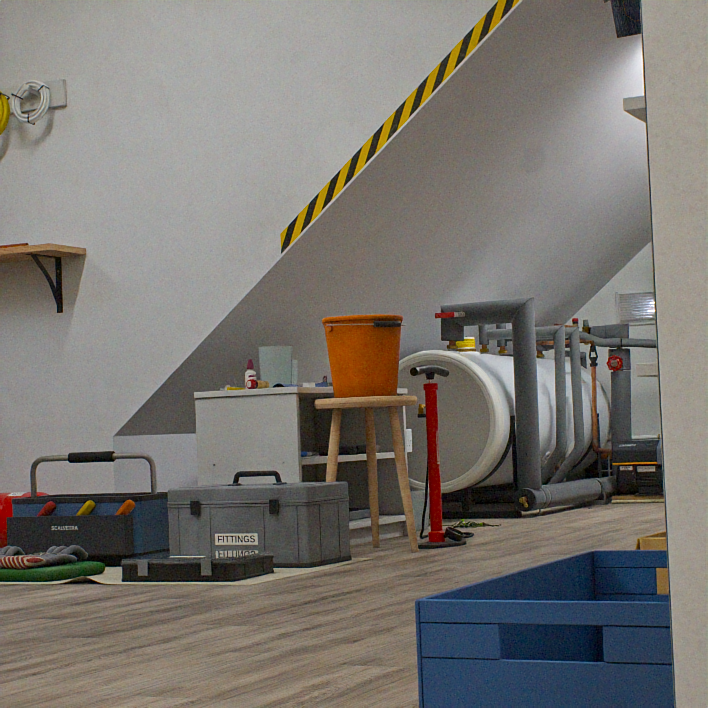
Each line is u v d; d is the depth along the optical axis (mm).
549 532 5309
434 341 6741
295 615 3191
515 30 4848
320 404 4722
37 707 2206
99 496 4624
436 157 5220
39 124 5470
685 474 1246
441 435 6199
